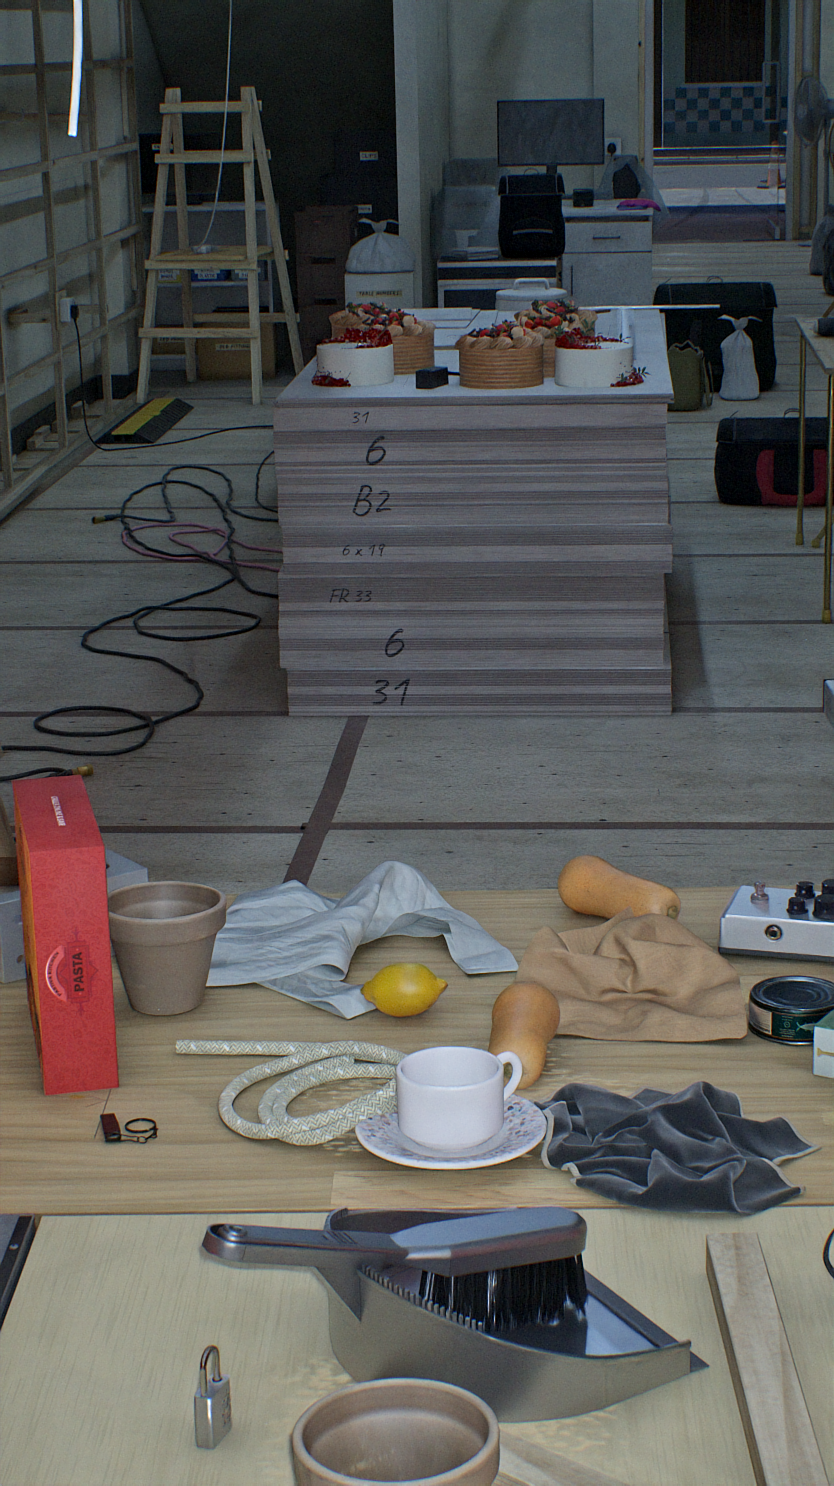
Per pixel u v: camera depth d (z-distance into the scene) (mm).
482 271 11494
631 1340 1670
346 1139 1991
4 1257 1800
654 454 5809
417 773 5524
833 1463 1526
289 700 6008
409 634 5957
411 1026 2215
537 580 5911
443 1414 1434
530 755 5641
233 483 9196
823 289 15503
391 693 5982
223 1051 2158
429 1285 1679
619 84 13175
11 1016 2259
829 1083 2075
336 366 5985
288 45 12824
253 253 11147
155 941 2206
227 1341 1686
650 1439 1557
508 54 13273
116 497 8968
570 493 5838
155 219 11246
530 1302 1673
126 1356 1670
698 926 2445
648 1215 1851
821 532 7812
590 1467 1528
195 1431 1578
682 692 6147
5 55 9764
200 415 10887
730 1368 1627
